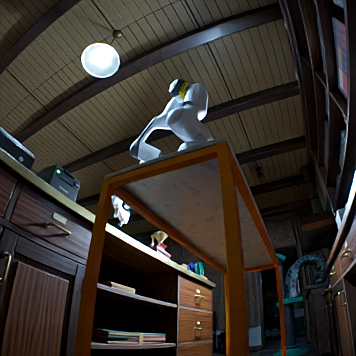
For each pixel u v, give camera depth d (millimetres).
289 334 2713
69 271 756
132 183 732
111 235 999
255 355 3094
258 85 2591
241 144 3426
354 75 773
